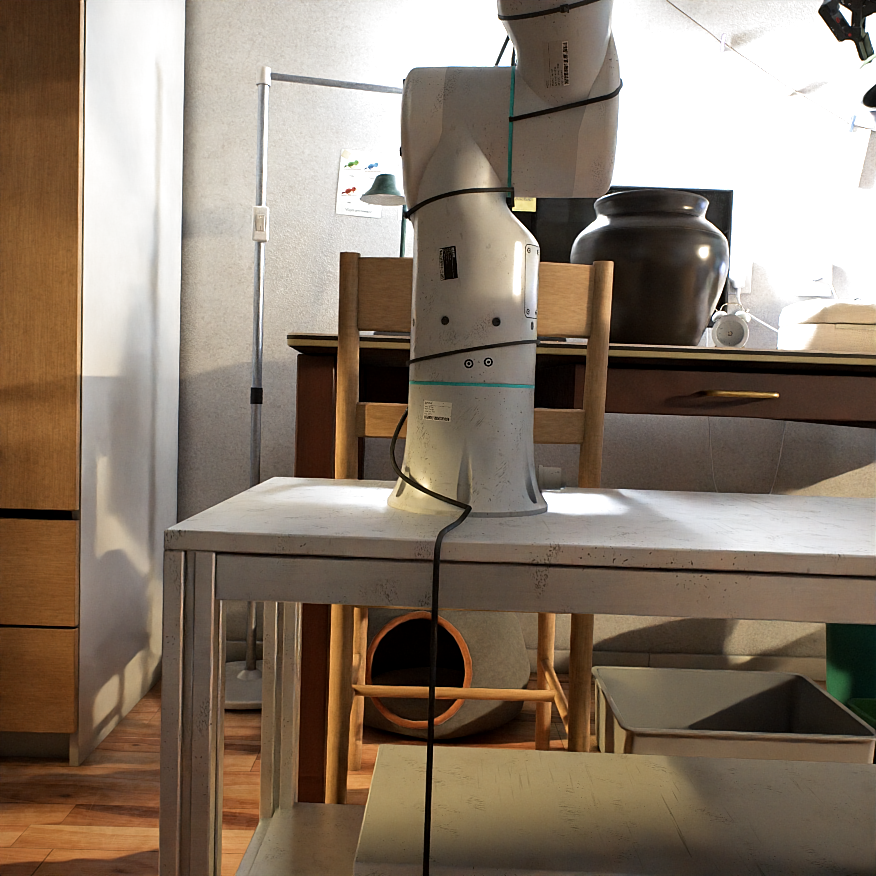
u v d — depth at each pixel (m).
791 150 1.989
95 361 1.485
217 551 0.663
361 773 1.480
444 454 0.796
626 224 1.291
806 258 2.003
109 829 1.269
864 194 1.996
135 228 1.661
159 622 1.896
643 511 0.857
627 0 1.965
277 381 2.006
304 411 1.304
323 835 0.987
